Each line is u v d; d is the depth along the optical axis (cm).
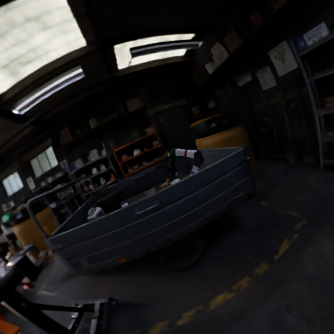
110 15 105.4
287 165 167.7
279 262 59.2
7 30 52.8
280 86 139.6
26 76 119.1
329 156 97.0
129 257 72.1
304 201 90.6
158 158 316.6
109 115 293.1
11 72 93.2
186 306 59.9
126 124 325.6
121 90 311.8
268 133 207.8
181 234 78.8
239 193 86.4
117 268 118.2
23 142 249.1
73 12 78.5
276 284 47.3
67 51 127.7
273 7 66.7
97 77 242.4
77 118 290.7
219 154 123.0
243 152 84.3
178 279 86.0
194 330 42.4
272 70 136.7
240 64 184.2
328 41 51.5
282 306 34.7
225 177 82.2
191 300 63.5
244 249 87.6
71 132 273.8
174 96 347.5
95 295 82.4
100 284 96.7
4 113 125.1
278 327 27.5
